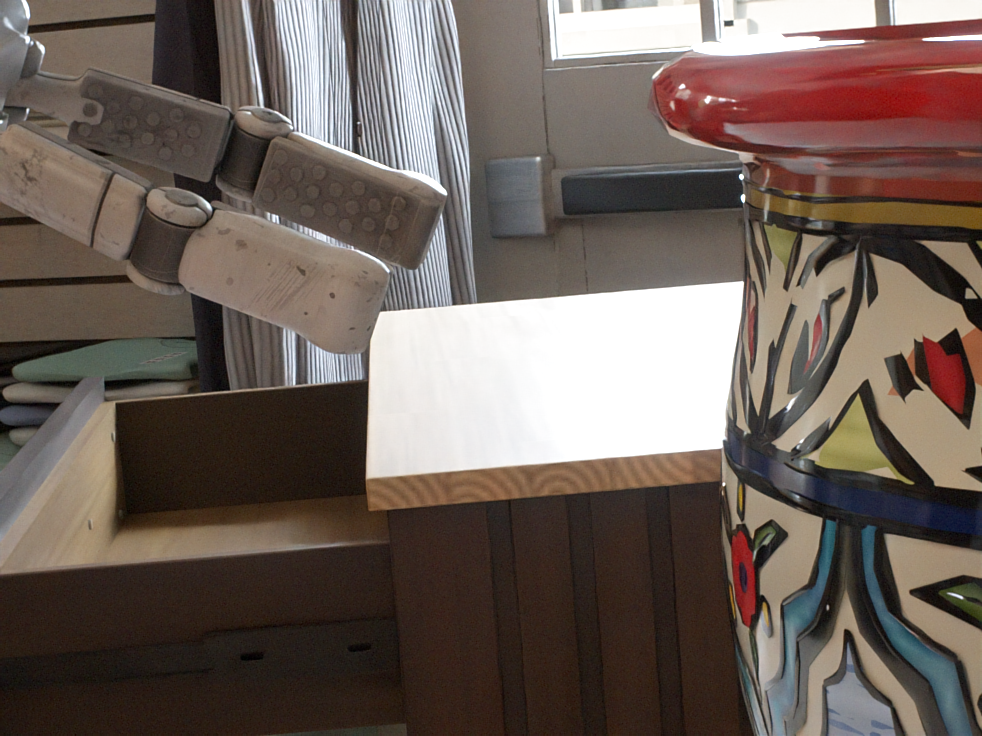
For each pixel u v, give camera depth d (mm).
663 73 444
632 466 1386
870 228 394
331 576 1448
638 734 1420
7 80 479
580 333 1921
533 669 1411
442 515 1395
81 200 452
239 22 2314
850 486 399
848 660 402
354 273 446
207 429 2108
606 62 2792
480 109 2854
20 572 1441
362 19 2553
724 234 2774
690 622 1411
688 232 2790
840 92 371
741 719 1428
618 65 2782
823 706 413
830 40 515
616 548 1403
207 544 1966
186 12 2334
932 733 387
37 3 2946
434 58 2688
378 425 1559
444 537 1397
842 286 405
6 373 2842
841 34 524
